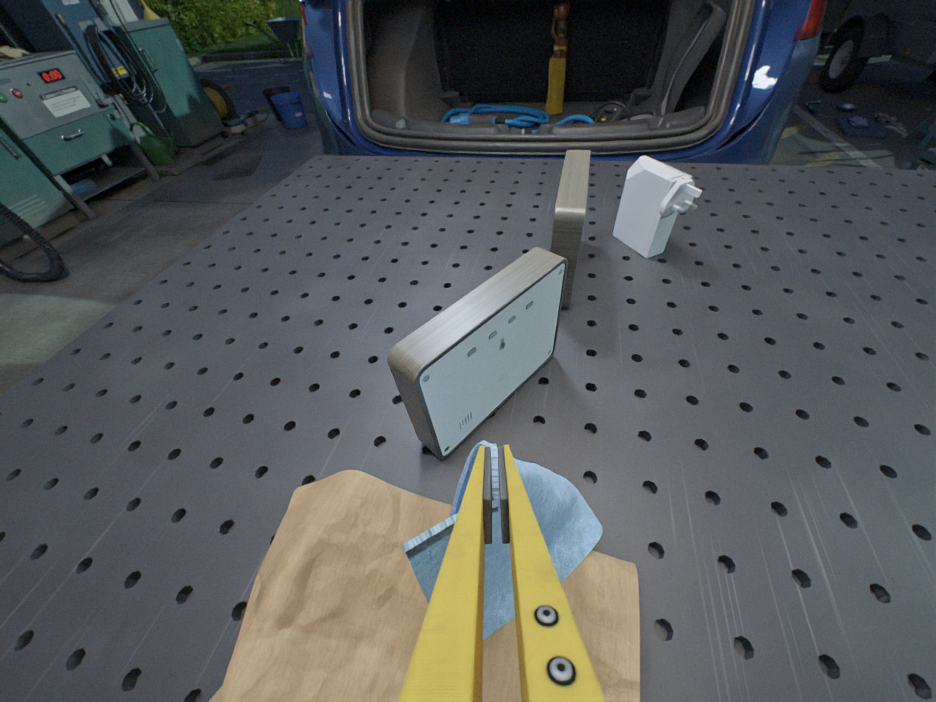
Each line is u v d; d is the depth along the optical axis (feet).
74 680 0.790
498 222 2.047
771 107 3.295
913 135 8.655
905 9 9.480
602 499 0.995
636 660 0.712
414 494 0.963
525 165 2.573
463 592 0.176
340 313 1.587
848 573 0.847
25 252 7.062
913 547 0.874
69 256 6.898
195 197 8.423
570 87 5.957
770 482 0.999
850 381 1.207
